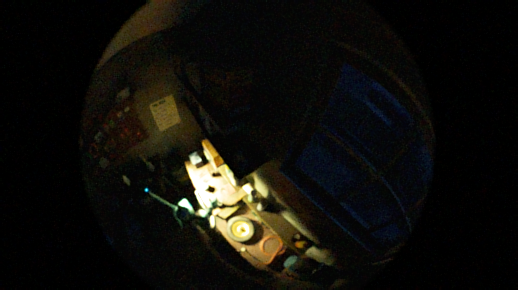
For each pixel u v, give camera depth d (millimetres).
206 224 1500
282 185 671
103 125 388
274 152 590
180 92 1337
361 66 178
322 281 649
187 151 2105
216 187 1417
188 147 2071
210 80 308
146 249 644
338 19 99
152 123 1232
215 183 1455
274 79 384
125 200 741
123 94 512
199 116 867
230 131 290
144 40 372
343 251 389
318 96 359
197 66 316
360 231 330
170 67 976
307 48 230
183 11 292
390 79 111
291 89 353
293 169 648
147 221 1171
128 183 925
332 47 208
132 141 1018
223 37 450
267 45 317
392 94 130
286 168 649
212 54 619
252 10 175
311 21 159
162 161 1674
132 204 919
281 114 442
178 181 1886
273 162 637
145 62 632
